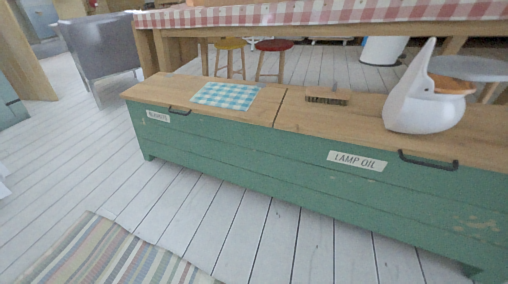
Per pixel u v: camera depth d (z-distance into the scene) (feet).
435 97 1.625
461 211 1.835
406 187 1.956
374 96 2.476
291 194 2.747
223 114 2.519
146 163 4.197
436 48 7.922
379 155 1.916
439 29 2.305
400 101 1.806
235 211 3.101
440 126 1.684
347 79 6.472
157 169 4.020
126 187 3.719
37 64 6.594
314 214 2.934
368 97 2.491
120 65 6.109
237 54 10.056
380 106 2.288
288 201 2.849
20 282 2.562
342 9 2.459
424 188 1.882
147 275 2.485
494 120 1.903
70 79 9.491
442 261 2.323
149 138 3.715
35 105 7.345
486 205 1.716
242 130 2.555
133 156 4.424
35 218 3.369
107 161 4.377
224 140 2.806
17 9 20.186
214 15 3.235
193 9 3.353
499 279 2.015
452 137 1.779
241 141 2.664
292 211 3.008
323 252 2.522
